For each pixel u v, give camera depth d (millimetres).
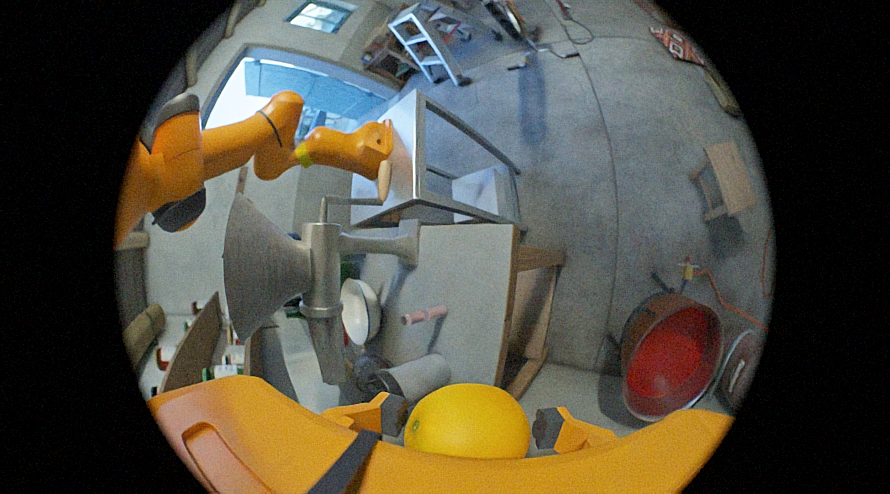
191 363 237
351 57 1370
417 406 86
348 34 1203
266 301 201
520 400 671
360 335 577
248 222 176
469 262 368
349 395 636
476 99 1252
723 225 276
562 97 841
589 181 824
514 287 336
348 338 766
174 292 518
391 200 527
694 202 418
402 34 964
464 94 1324
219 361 474
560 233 948
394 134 533
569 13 535
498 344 326
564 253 936
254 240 181
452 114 608
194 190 116
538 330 834
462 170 1360
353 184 710
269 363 661
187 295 635
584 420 476
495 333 331
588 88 716
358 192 674
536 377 827
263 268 191
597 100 703
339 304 327
